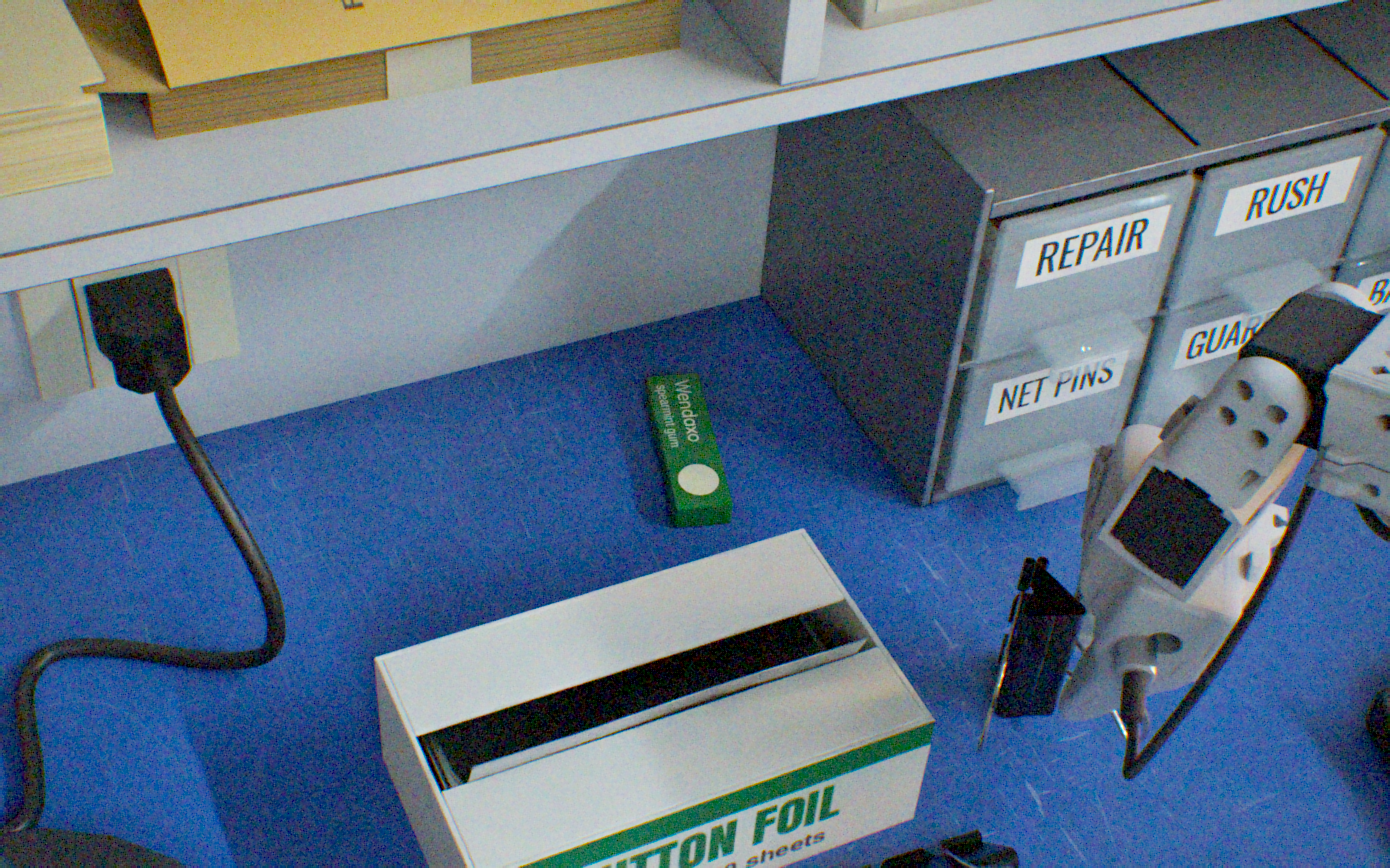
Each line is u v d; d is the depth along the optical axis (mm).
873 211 675
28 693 608
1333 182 673
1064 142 636
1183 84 667
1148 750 509
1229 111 656
